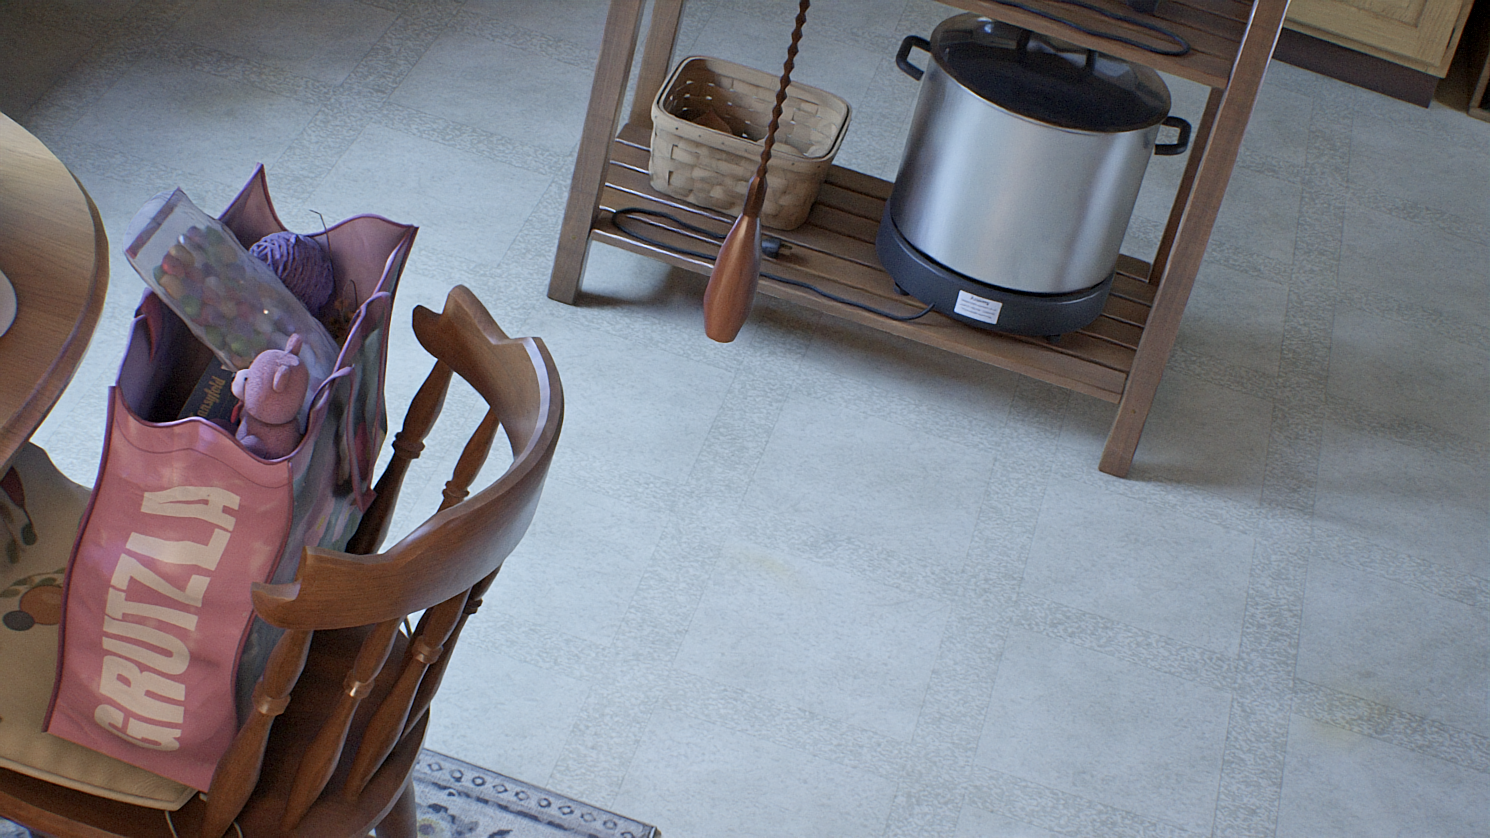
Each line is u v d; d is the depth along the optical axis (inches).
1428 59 207.39
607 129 157.94
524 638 138.71
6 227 102.20
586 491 149.73
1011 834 134.51
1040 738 140.95
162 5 183.46
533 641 138.67
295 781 96.60
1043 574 152.49
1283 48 213.59
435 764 129.39
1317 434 170.52
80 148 166.83
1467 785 145.12
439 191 171.49
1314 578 157.77
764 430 157.99
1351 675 150.94
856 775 135.66
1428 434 173.46
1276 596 155.52
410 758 102.61
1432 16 205.66
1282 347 178.23
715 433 156.71
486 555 92.66
